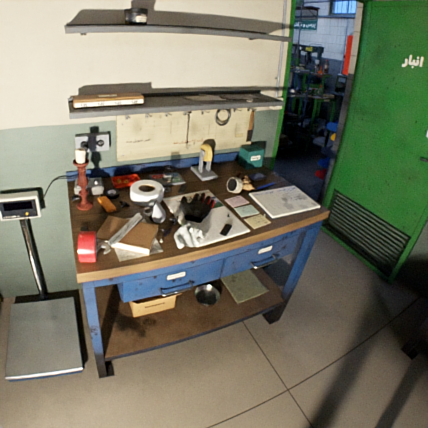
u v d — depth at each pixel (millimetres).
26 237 1410
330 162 2224
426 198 1318
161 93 1394
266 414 951
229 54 1457
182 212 1199
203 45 1402
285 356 1223
